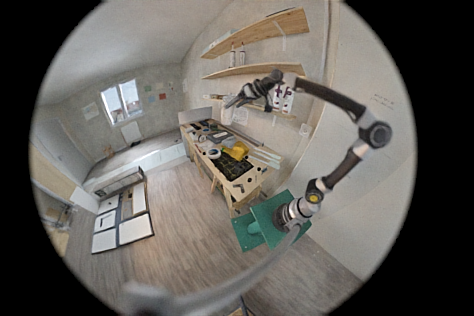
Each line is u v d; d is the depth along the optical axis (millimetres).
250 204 1045
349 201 195
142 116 2143
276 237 282
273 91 553
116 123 1608
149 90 1857
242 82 741
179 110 2914
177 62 1814
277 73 158
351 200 183
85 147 898
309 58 212
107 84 830
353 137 174
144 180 1233
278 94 433
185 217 877
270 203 452
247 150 721
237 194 447
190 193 1167
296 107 465
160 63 1515
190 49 1135
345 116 188
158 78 1812
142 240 493
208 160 659
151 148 2046
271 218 375
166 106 2531
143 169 1437
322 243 338
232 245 633
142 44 501
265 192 1069
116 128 1642
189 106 2377
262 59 456
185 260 453
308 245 427
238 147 701
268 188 1001
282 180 790
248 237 690
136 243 431
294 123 529
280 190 789
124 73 1027
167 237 625
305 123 454
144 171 1398
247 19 251
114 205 673
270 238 285
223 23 394
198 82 1439
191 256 502
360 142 61
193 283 258
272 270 336
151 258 364
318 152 399
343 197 241
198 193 1178
